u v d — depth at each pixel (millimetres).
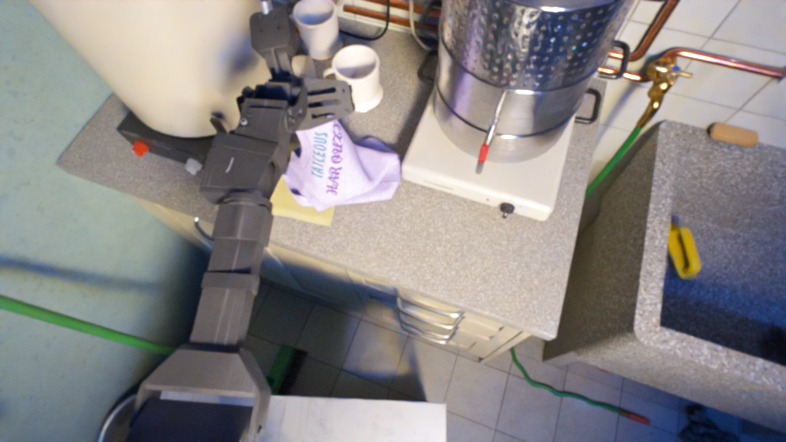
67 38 644
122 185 889
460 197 858
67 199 987
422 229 830
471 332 1168
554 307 760
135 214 1199
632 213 1008
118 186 890
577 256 1554
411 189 868
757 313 1117
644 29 838
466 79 630
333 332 1642
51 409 1125
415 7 955
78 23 592
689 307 1128
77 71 919
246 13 702
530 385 1545
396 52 1029
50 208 955
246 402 678
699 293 1143
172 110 760
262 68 794
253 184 401
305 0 972
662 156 968
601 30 518
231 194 396
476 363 1581
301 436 656
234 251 387
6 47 781
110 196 1099
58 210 974
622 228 1045
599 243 1196
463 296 772
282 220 846
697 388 948
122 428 1357
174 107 752
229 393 340
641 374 1014
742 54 815
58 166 920
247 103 438
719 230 1218
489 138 672
